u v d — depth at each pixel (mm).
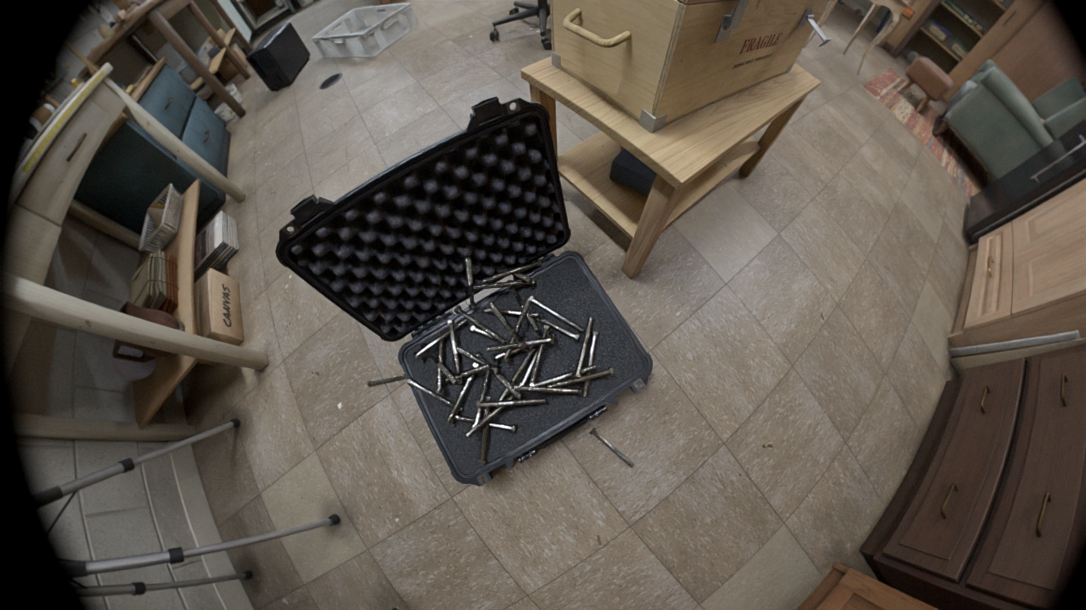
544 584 542
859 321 744
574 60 434
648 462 636
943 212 935
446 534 574
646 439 653
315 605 471
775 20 325
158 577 246
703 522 587
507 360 559
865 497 575
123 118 346
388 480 609
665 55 303
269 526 533
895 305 763
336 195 877
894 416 645
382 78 1114
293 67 1157
